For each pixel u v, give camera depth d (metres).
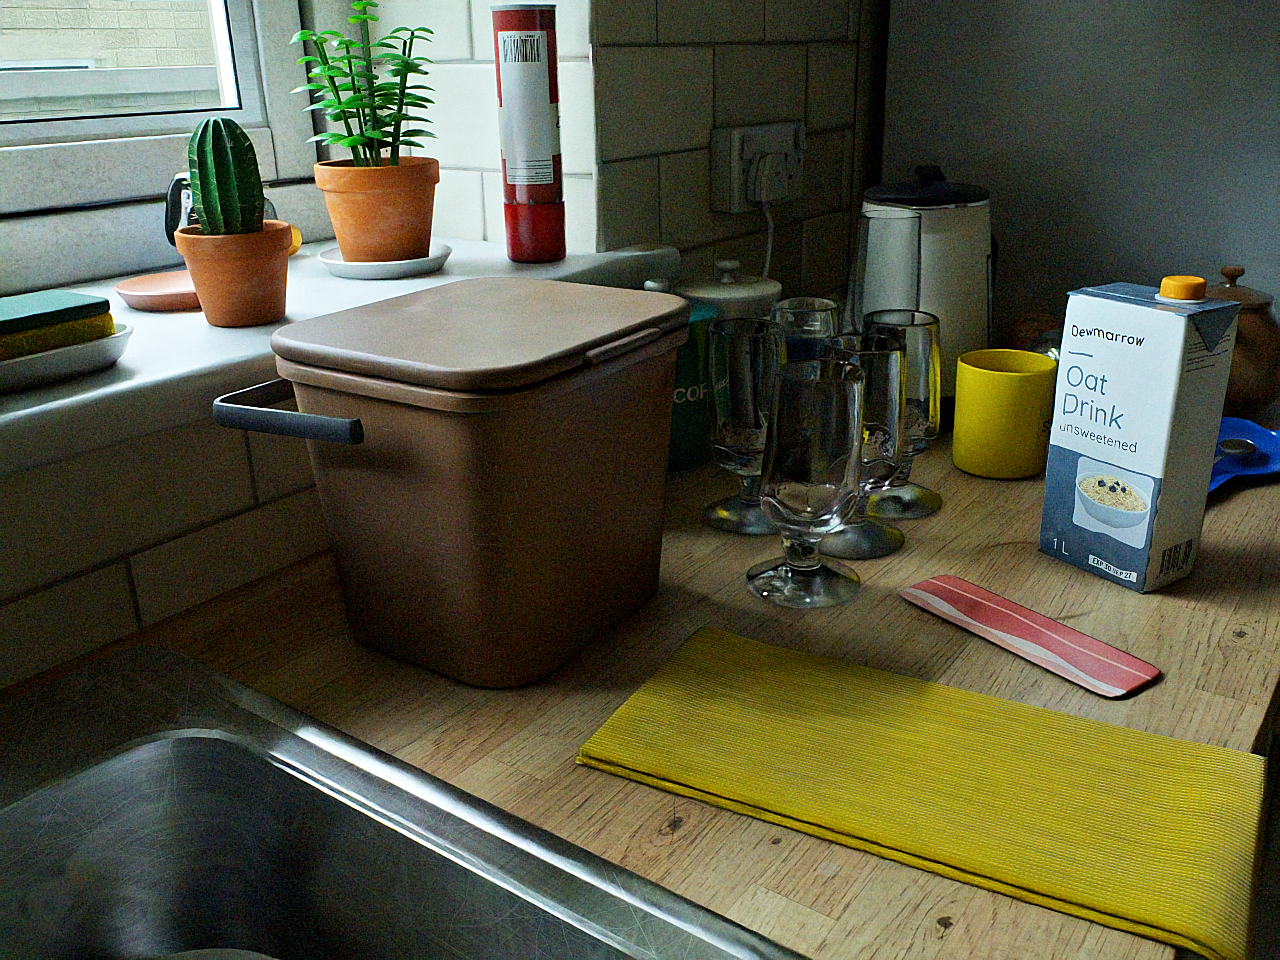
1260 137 1.182
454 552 0.627
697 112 1.142
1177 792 0.550
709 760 0.580
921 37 1.357
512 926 0.510
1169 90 1.218
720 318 1.050
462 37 1.080
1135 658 0.674
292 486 0.821
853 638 0.711
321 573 0.816
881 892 0.497
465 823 0.544
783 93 1.272
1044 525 0.815
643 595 0.750
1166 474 0.727
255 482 0.798
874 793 0.554
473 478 0.600
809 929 0.478
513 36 0.941
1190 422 0.723
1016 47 1.297
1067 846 0.515
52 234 0.940
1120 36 1.231
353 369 0.606
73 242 0.956
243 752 0.614
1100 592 0.763
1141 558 0.751
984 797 0.551
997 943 0.468
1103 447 0.757
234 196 0.770
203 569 0.774
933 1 1.336
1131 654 0.685
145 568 0.738
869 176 1.488
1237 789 0.547
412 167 0.938
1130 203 1.276
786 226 1.340
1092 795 0.551
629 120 1.055
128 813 0.620
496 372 0.568
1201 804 0.538
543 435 0.607
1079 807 0.542
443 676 0.678
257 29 1.076
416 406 0.599
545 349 0.602
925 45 1.357
